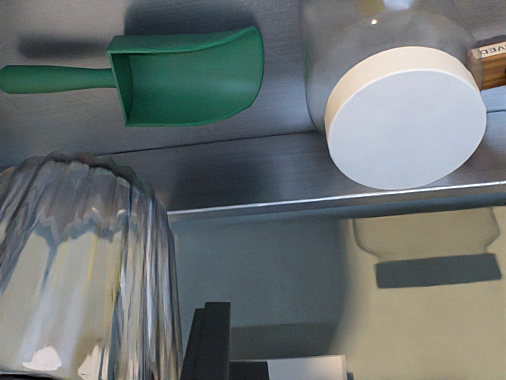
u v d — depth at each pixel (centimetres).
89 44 41.9
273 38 41.0
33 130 48.9
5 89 40.7
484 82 40.7
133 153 50.1
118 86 39.6
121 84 40.4
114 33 41.1
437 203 43.2
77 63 43.2
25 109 47.0
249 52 41.7
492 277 37.4
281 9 39.1
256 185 44.0
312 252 41.9
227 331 8.7
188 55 42.1
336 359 32.0
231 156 47.3
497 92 43.9
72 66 43.5
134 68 43.2
